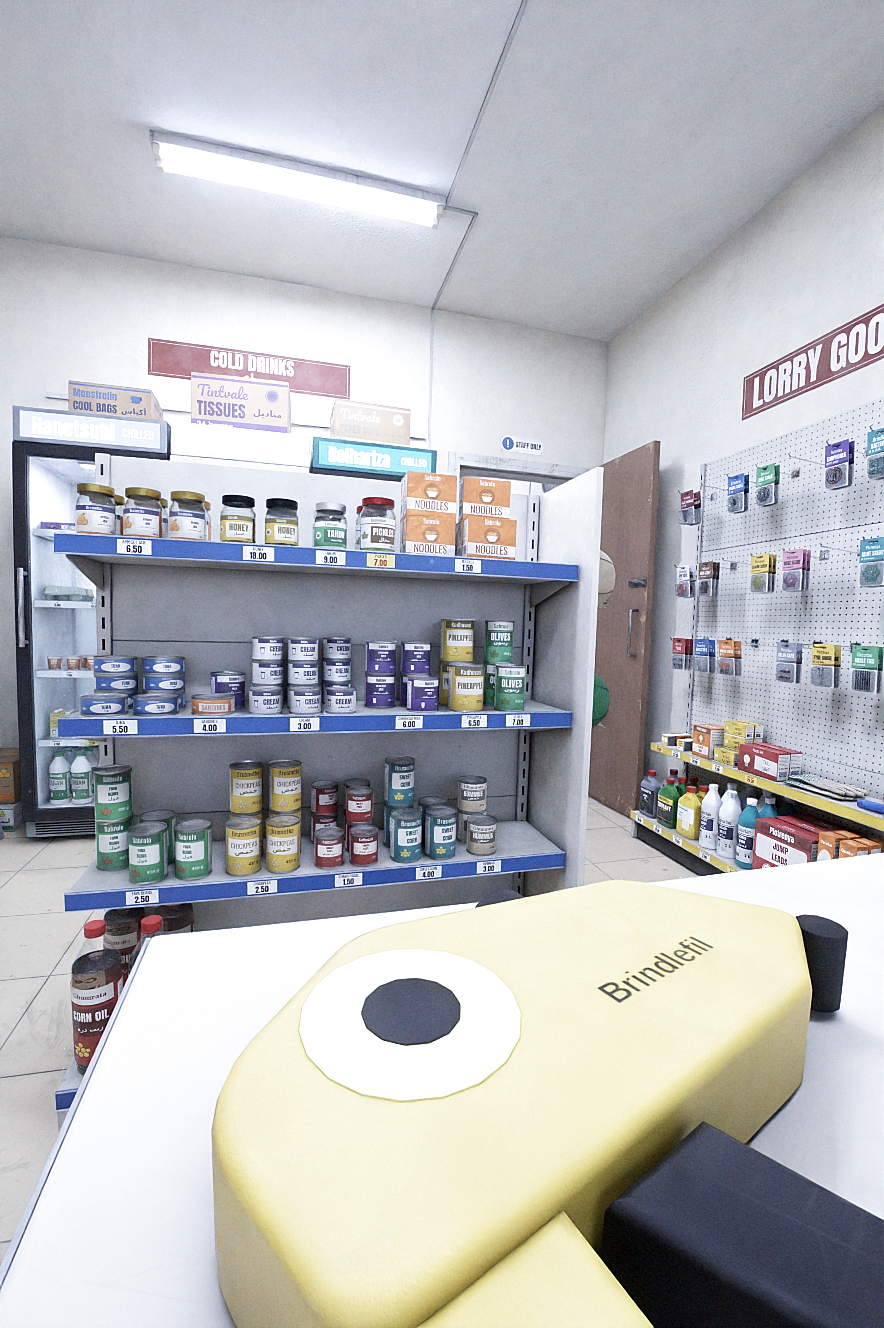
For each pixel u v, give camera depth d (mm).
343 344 3279
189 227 2717
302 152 2259
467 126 2119
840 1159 129
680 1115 110
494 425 3569
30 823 2523
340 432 2893
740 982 145
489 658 1428
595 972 148
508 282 3118
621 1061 117
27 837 2602
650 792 2738
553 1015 131
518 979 144
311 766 1456
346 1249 79
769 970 150
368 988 138
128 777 1225
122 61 1865
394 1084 109
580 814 1333
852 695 2028
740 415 2618
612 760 3297
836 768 2087
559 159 2262
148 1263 104
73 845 2533
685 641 2715
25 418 2363
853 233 2057
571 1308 75
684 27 1714
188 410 3068
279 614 1403
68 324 2893
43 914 1929
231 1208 90
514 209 2555
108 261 2917
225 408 2725
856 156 2035
